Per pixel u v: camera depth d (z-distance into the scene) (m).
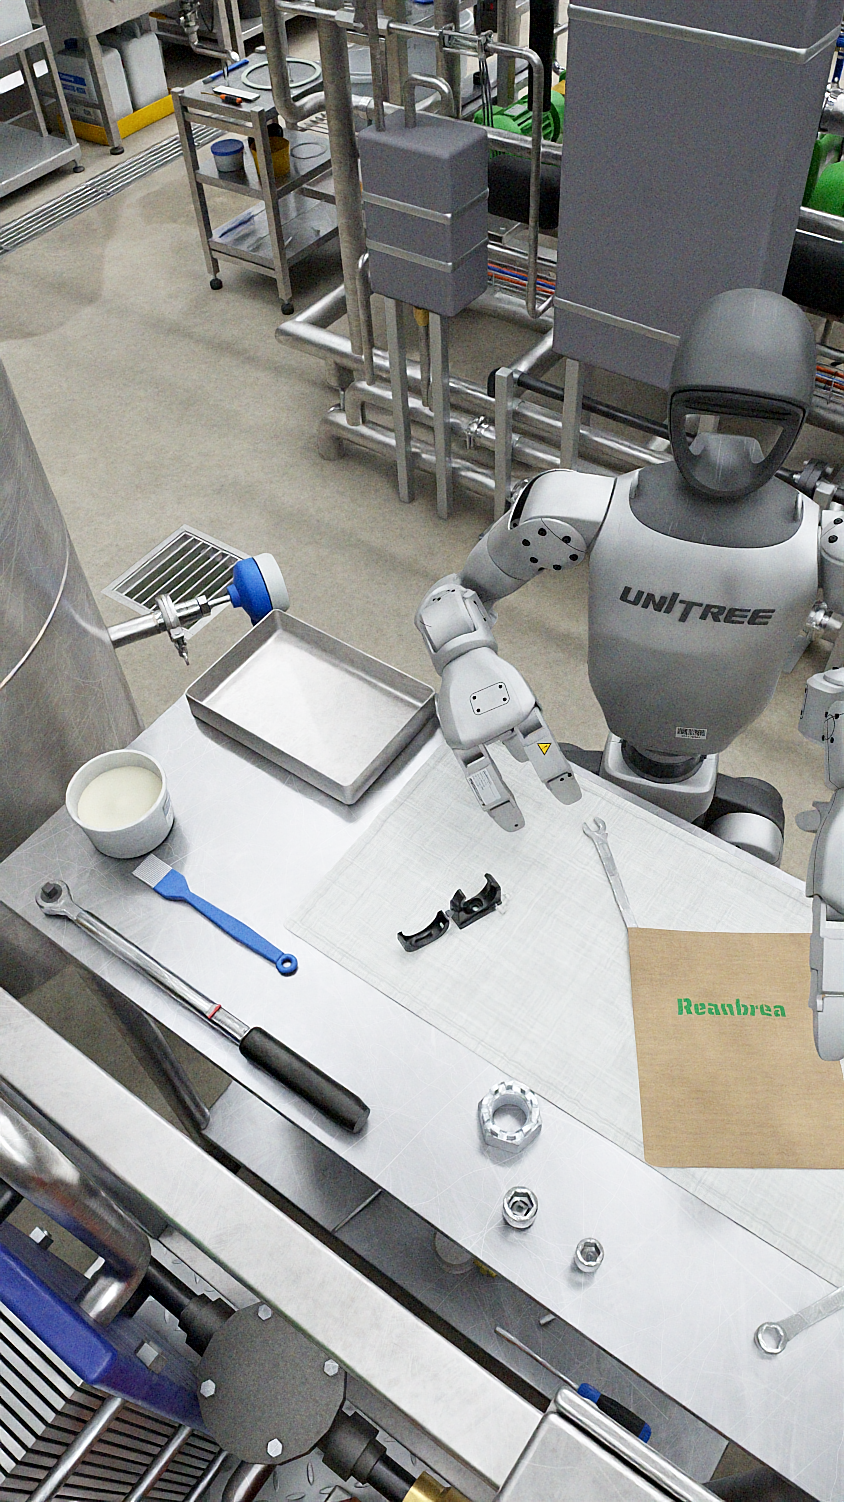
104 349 3.241
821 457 2.765
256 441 2.909
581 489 0.978
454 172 1.983
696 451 0.894
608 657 1.052
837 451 2.778
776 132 1.572
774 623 0.955
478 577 1.079
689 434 2.132
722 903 0.956
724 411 0.827
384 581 2.542
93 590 2.569
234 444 2.906
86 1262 1.629
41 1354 0.799
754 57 1.517
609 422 2.893
